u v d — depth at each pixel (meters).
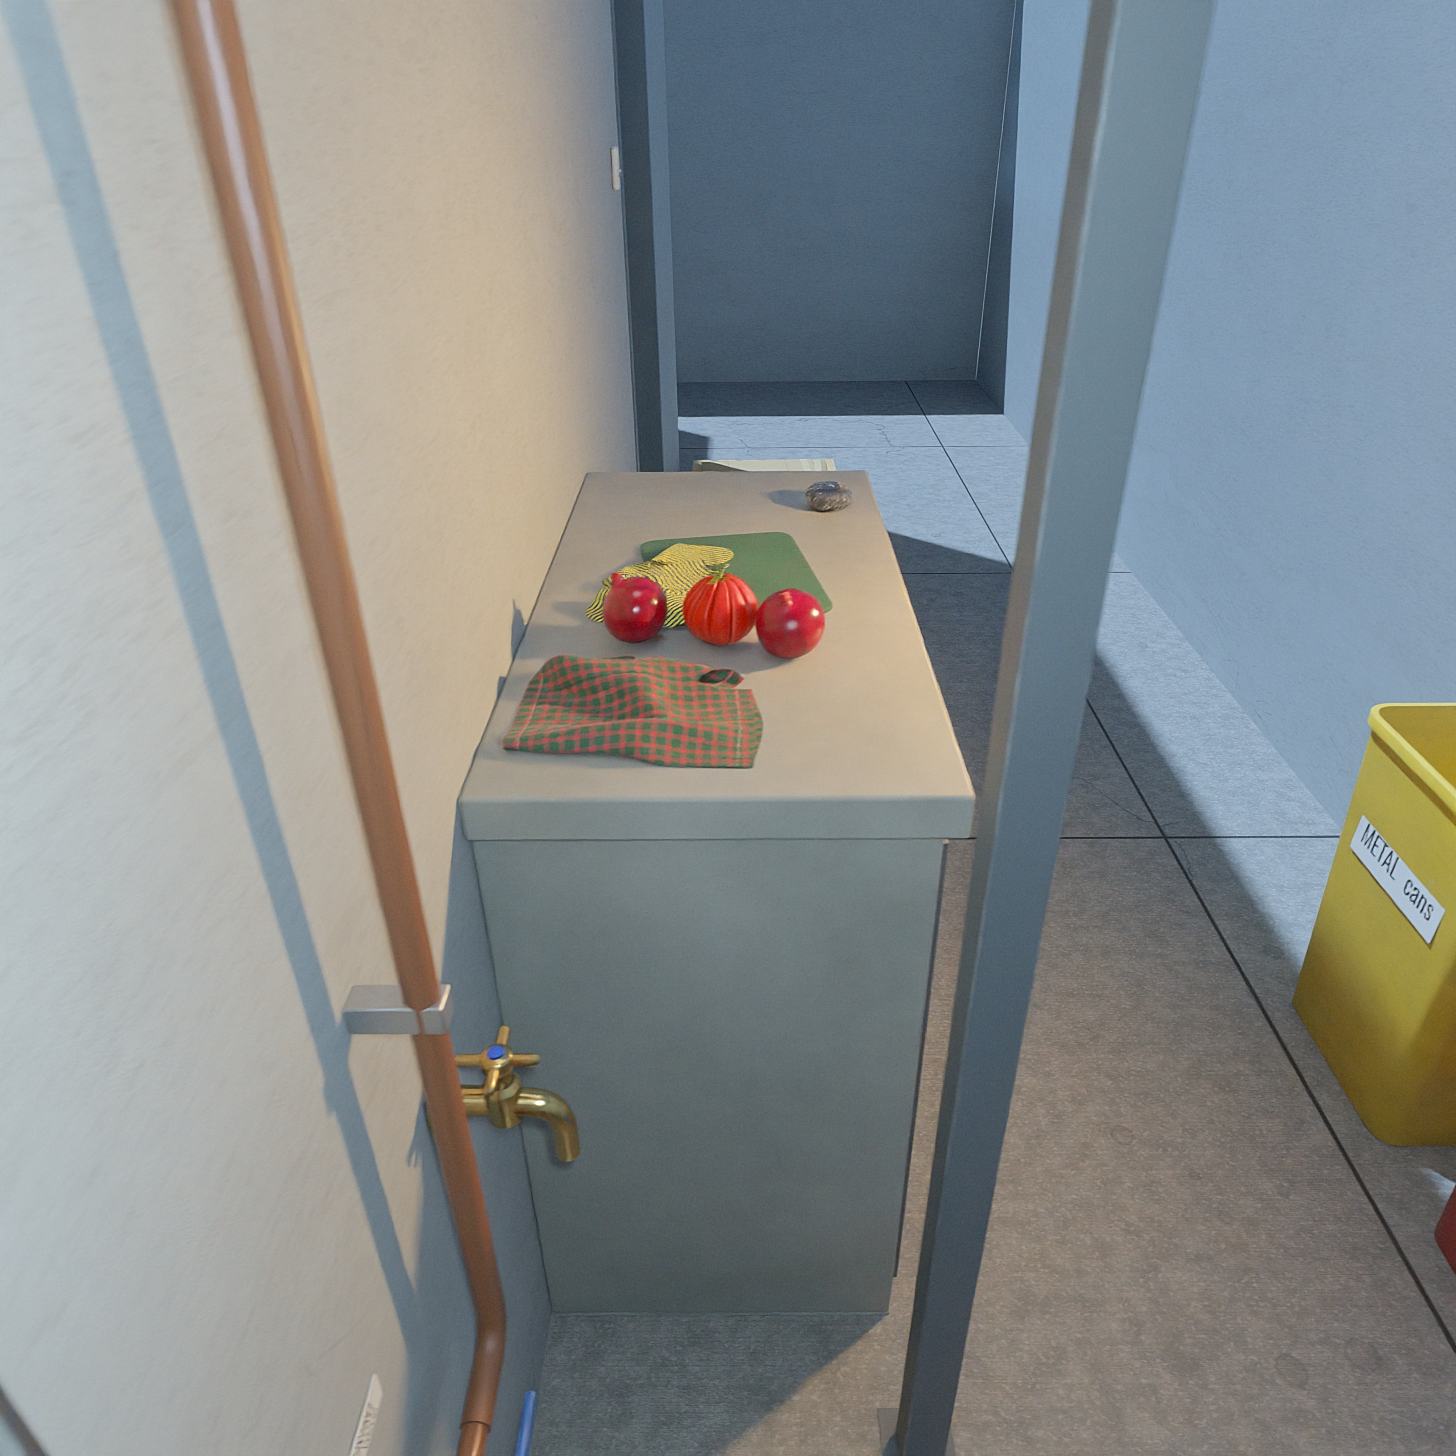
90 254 0.434
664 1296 1.421
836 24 5.167
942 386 5.909
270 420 0.503
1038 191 4.744
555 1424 1.329
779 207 5.582
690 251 5.693
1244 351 2.813
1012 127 5.190
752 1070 1.194
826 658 1.216
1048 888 0.807
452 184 0.981
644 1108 1.228
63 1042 0.414
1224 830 2.373
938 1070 1.801
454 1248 0.968
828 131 5.401
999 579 3.592
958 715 2.817
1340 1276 1.485
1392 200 2.171
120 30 0.455
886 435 5.088
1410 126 2.112
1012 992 0.863
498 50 1.171
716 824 0.994
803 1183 1.297
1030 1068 1.803
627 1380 1.373
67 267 0.419
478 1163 1.057
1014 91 5.148
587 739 1.037
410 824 0.847
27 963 0.393
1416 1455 1.290
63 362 0.416
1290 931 2.089
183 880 0.503
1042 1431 1.317
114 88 0.451
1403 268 2.137
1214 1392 1.354
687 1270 1.391
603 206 2.066
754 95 5.321
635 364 3.391
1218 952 2.040
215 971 0.533
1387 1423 1.321
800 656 1.201
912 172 5.495
